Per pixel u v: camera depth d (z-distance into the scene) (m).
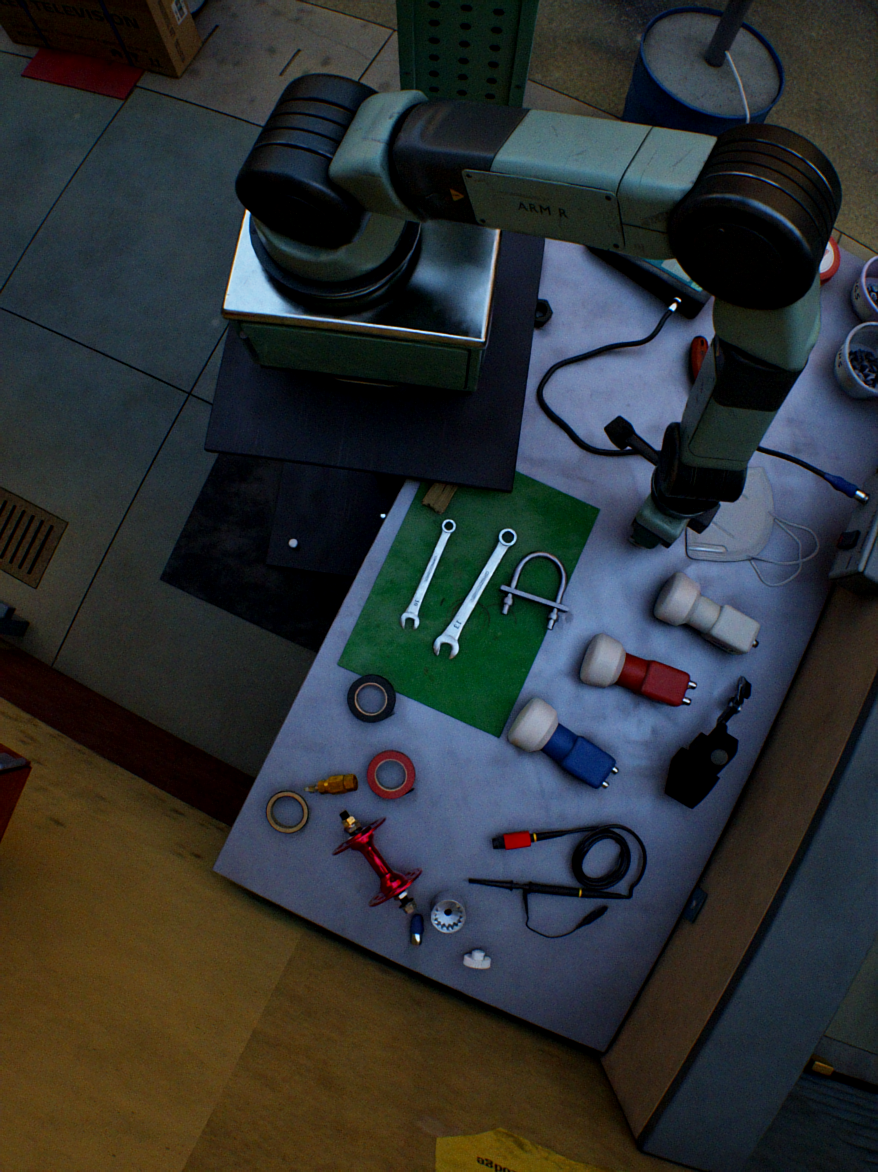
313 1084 0.711
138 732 1.729
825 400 1.137
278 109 0.690
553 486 1.128
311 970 0.978
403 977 1.100
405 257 0.832
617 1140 0.850
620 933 1.087
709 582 1.119
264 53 1.999
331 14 2.009
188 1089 0.607
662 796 1.100
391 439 1.095
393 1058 0.840
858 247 1.964
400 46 0.684
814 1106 1.539
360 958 1.097
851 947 0.851
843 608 1.066
